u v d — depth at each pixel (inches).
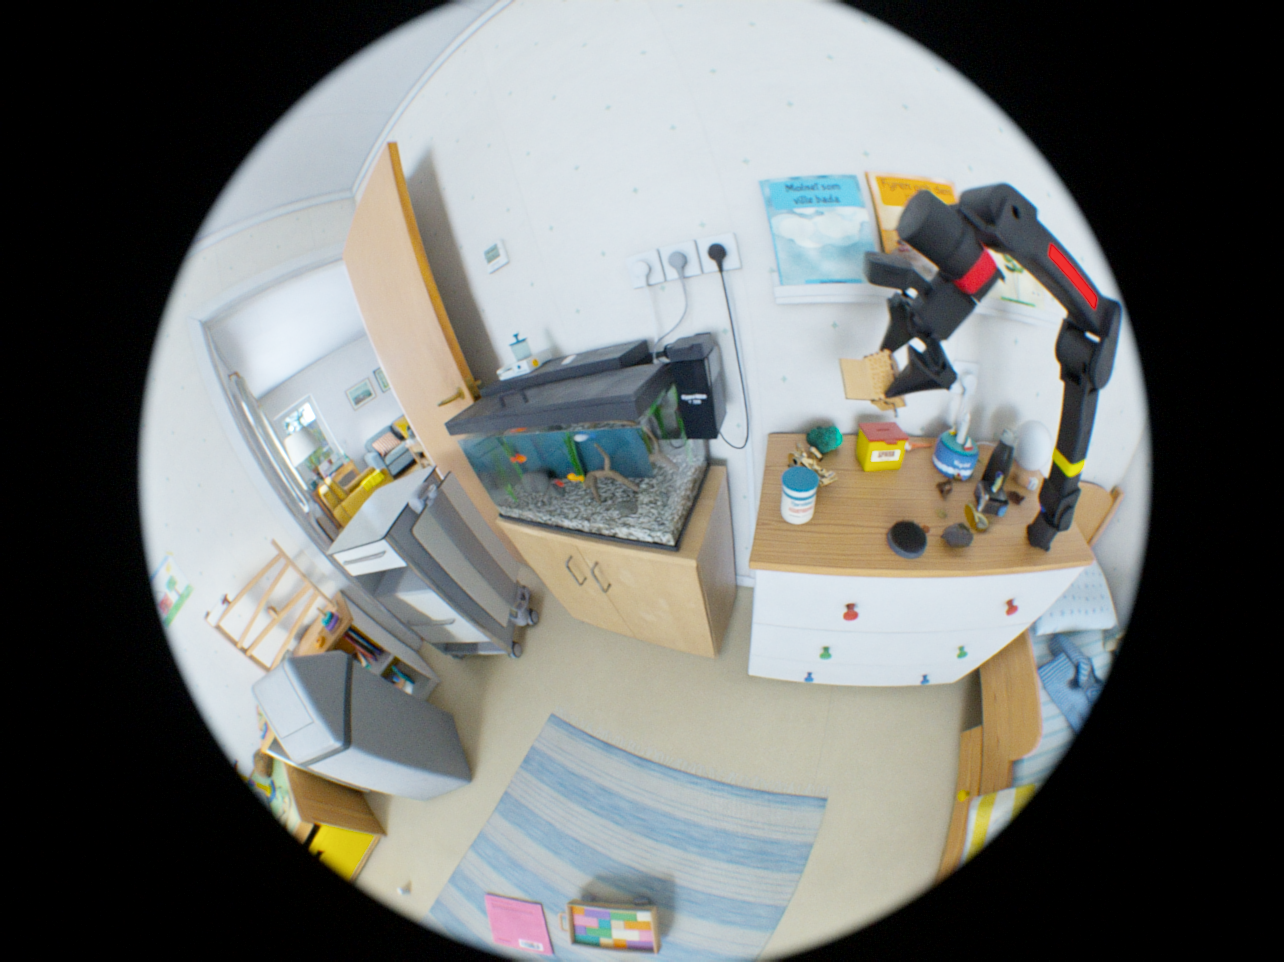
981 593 11.55
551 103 14.31
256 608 16.84
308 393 106.01
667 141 15.81
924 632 16.18
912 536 14.18
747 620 43.09
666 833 18.68
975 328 14.13
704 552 26.43
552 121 15.93
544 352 31.19
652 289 26.01
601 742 31.31
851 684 26.39
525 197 22.72
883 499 18.45
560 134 16.98
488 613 37.41
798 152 12.96
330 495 76.53
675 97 12.38
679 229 21.33
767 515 21.12
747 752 26.22
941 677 19.25
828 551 16.89
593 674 41.34
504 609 41.61
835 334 21.77
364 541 26.44
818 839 12.80
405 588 33.34
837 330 21.47
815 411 27.01
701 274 23.44
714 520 29.23
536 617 51.93
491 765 28.28
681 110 13.26
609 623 42.96
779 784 21.12
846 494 20.19
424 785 19.58
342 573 36.59
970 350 15.48
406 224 20.13
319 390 113.08
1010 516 11.60
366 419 147.67
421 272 24.07
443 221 26.76
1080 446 4.32
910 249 12.96
